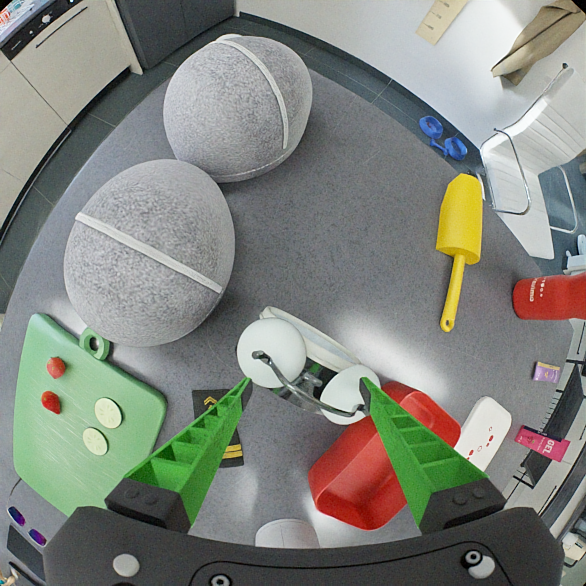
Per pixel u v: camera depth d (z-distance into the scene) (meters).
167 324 0.197
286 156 0.301
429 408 0.308
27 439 0.223
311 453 0.298
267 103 0.199
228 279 0.284
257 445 0.290
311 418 0.300
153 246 0.162
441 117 1.367
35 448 0.225
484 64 0.806
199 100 0.180
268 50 0.176
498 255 0.352
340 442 0.286
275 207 0.305
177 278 0.181
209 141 0.215
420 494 0.062
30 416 0.229
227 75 0.170
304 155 0.313
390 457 0.095
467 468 0.063
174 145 0.234
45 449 0.229
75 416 0.243
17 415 0.223
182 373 0.283
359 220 0.318
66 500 0.226
